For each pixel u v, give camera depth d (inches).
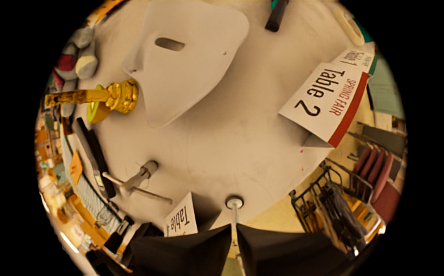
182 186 5.73
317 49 3.00
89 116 2.92
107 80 3.77
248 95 4.25
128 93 3.70
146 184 5.88
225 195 5.82
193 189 5.76
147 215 7.05
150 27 2.41
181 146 5.01
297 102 3.77
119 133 4.88
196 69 3.57
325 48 2.82
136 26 2.65
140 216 7.27
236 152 5.03
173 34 3.07
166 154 5.16
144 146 5.07
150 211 6.79
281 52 3.46
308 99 3.39
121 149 5.20
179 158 5.20
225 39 2.67
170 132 4.82
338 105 2.25
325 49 2.85
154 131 4.82
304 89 3.70
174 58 3.62
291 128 4.59
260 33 3.18
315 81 3.33
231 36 2.52
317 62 3.32
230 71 3.95
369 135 20.63
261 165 5.20
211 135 4.82
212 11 2.41
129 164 5.49
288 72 3.77
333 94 2.49
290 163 5.14
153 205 6.49
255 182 5.51
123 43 3.01
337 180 39.80
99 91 2.28
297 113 3.59
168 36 2.98
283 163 5.15
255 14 2.71
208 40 3.03
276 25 2.44
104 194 5.28
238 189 5.67
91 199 7.79
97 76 3.52
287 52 3.41
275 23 2.35
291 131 4.63
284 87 4.03
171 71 3.88
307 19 2.19
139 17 2.35
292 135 4.69
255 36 3.28
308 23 2.33
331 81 2.63
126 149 5.18
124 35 2.76
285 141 4.80
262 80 4.01
